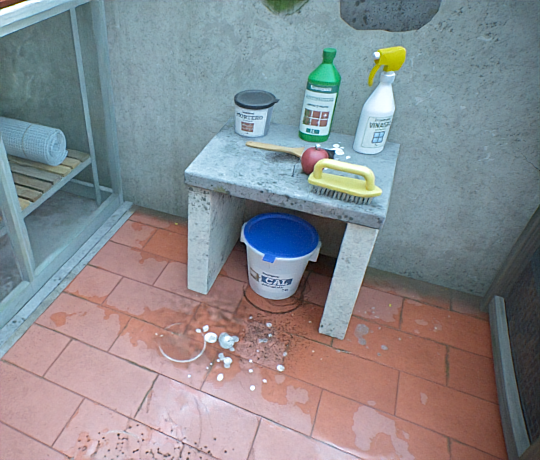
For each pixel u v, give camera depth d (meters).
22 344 1.379
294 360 1.308
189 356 1.326
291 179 1.191
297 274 1.418
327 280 1.551
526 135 1.189
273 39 1.324
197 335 1.384
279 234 1.435
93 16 1.491
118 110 1.698
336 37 1.251
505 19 1.089
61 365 1.316
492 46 1.121
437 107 1.235
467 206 1.342
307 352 1.328
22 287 1.480
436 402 1.200
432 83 1.210
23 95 1.872
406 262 1.526
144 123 1.678
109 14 1.506
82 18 1.557
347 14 1.205
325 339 1.362
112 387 1.256
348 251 1.177
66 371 1.300
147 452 1.116
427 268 1.506
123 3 1.464
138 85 1.601
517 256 1.293
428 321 1.405
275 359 1.312
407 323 1.401
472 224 1.365
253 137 1.368
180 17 1.407
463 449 1.111
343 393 1.225
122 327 1.416
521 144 1.204
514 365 1.205
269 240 1.414
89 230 1.748
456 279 1.482
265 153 1.301
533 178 1.236
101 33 1.512
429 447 1.112
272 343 1.355
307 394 1.225
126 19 1.488
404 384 1.241
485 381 1.247
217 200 1.341
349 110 1.340
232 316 1.438
